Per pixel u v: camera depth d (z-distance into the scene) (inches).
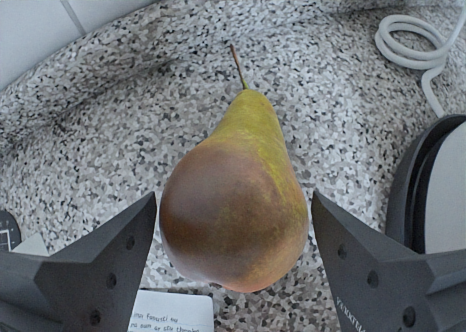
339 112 7.29
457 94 7.53
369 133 7.12
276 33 8.06
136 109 7.44
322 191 6.74
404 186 5.85
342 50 7.88
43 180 6.96
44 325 2.03
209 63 7.77
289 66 7.70
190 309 5.97
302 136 7.12
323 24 8.19
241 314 6.02
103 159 7.08
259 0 6.73
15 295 1.99
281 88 7.50
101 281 3.02
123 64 7.02
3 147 7.03
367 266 3.03
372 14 8.43
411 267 2.20
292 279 6.21
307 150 7.02
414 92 7.50
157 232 6.56
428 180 5.46
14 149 7.28
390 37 7.36
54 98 6.71
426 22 8.50
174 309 6.00
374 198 6.66
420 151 6.08
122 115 7.40
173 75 7.70
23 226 6.60
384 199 6.64
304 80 7.57
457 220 4.05
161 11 5.98
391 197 6.43
